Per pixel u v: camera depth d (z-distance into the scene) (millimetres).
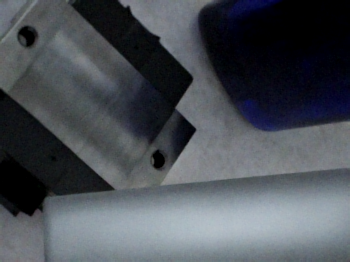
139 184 221
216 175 268
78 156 210
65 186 208
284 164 286
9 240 225
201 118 264
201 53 263
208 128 265
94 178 213
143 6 250
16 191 221
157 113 224
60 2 206
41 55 203
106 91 214
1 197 212
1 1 222
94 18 212
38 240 230
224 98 269
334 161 300
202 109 264
